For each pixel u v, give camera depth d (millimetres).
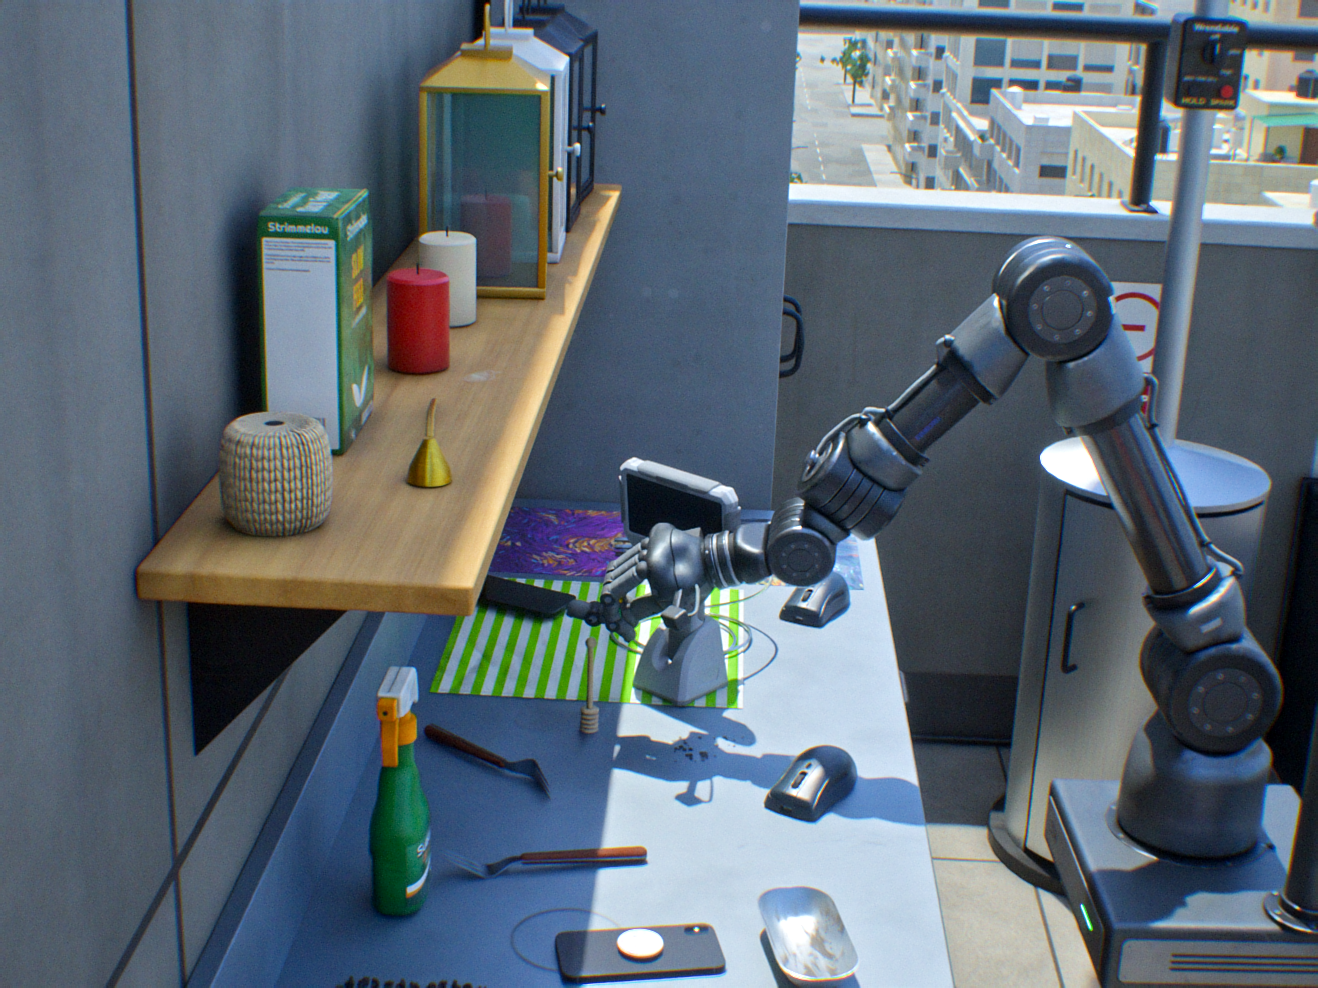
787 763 2000
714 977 1616
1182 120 3164
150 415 1228
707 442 2795
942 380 1863
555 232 2101
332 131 1740
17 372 988
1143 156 3684
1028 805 3504
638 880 1763
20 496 1001
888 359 3760
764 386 2763
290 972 1598
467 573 1219
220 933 1436
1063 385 1842
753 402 2772
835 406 3797
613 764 1984
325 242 1383
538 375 1672
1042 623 3400
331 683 1861
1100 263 3678
